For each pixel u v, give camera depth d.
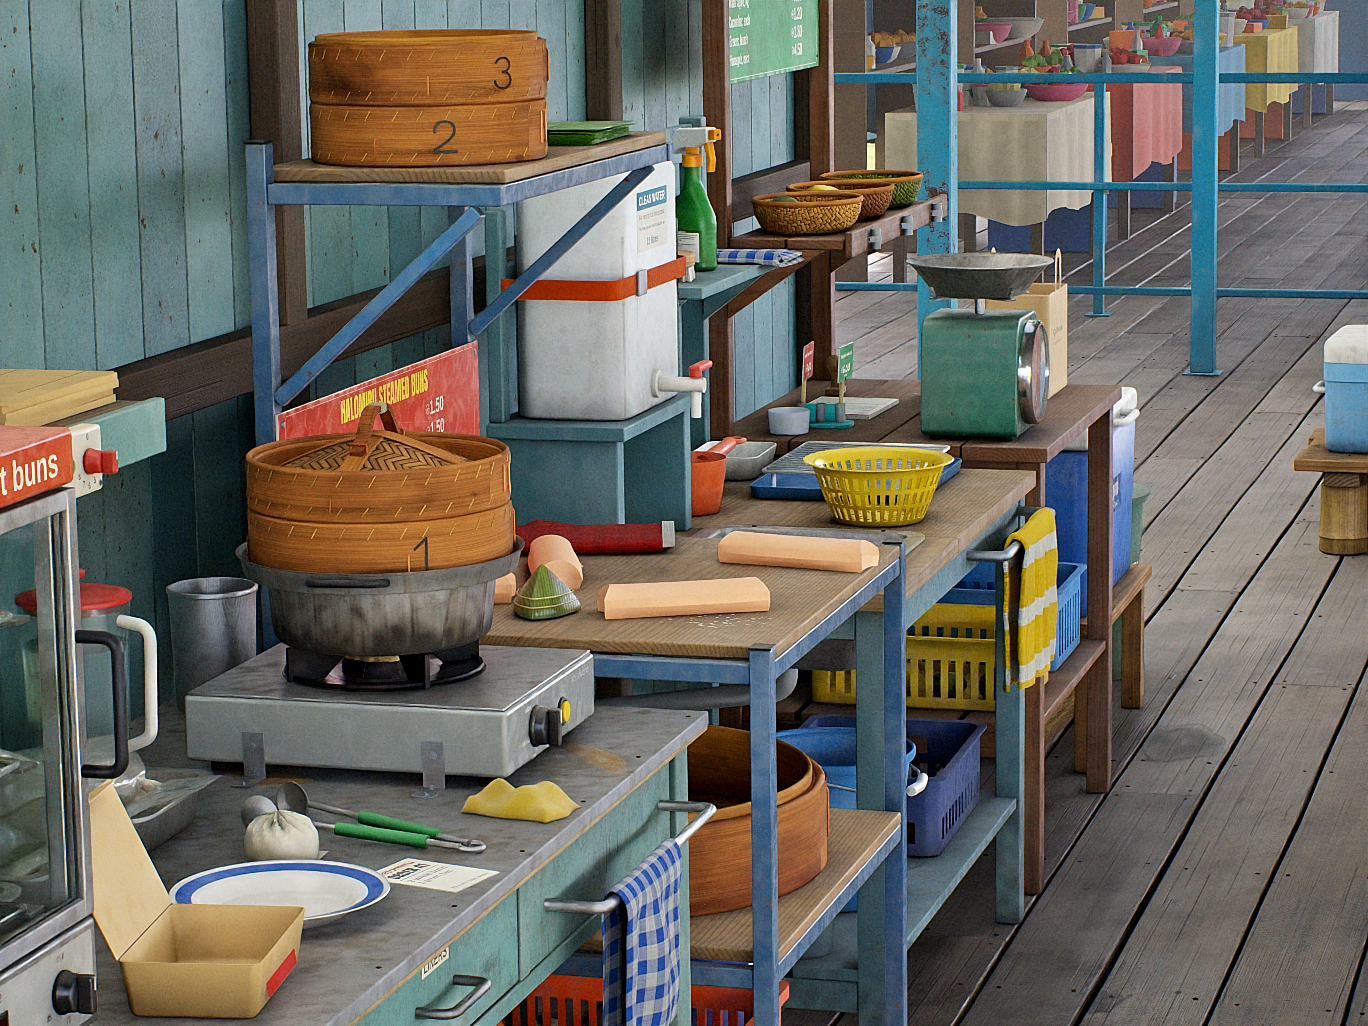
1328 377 9.128
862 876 4.495
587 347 4.999
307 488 3.648
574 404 5.019
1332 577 8.885
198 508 4.389
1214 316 12.463
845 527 5.334
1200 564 9.016
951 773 5.593
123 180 4.150
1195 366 12.481
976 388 5.995
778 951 4.083
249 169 4.078
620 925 3.593
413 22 5.053
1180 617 8.372
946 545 5.176
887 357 13.092
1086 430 6.814
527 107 4.130
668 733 3.876
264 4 4.466
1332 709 7.420
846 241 5.969
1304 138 23.903
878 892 4.920
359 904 3.167
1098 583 6.683
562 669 3.803
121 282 4.155
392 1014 3.120
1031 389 5.980
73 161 4.022
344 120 4.095
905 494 5.518
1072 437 6.159
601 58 5.811
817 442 5.862
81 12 4.031
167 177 4.268
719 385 6.075
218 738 3.712
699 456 5.529
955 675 6.205
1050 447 5.956
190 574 4.373
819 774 4.449
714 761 4.672
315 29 4.702
